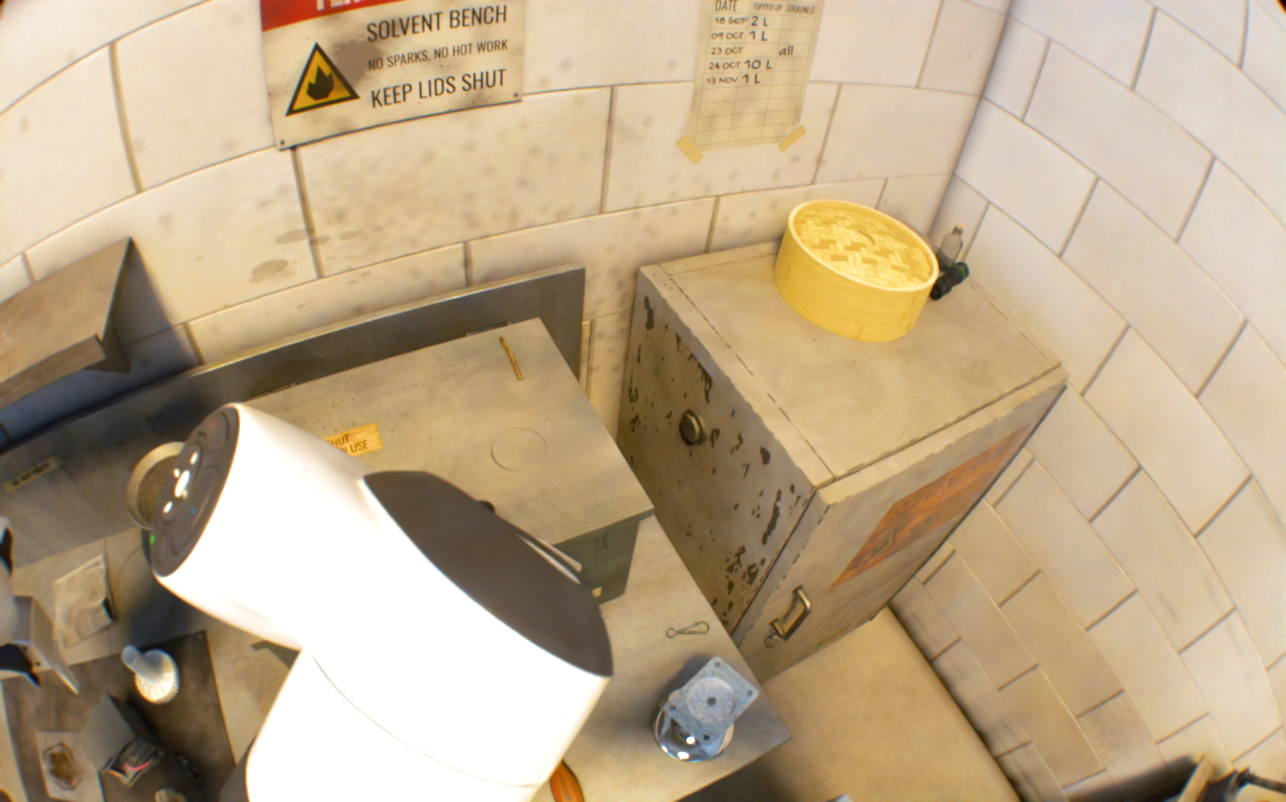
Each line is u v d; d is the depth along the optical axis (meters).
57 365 0.405
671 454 1.088
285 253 0.697
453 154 0.724
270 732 0.162
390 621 0.163
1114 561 1.073
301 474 0.188
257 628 0.192
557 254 0.922
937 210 1.299
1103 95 0.819
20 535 0.636
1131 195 0.851
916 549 1.273
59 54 0.326
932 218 1.312
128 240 0.540
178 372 0.715
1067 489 1.173
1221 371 0.761
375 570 0.170
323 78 0.563
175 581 0.163
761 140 0.929
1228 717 0.731
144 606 0.713
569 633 0.179
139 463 0.671
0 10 0.163
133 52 0.403
